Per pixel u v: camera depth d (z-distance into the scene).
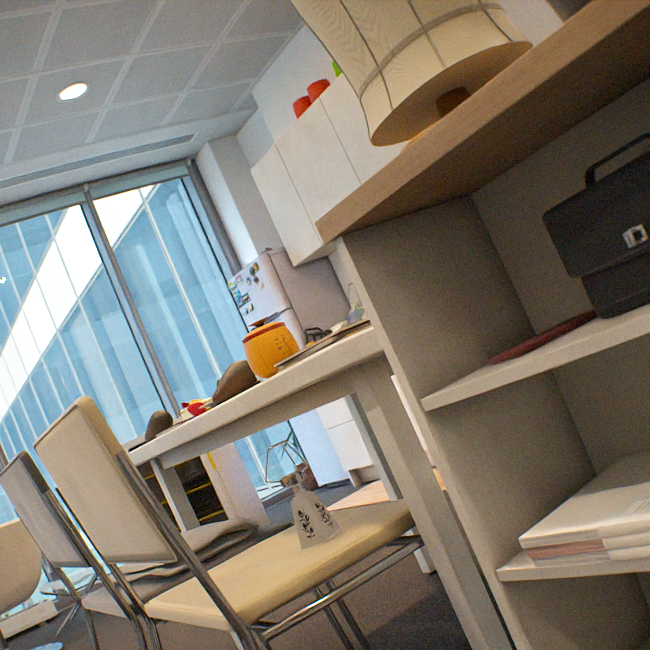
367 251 1.080
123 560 1.296
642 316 0.730
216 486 4.267
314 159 4.795
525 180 1.116
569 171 1.049
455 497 1.042
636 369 1.058
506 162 1.068
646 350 1.035
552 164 1.068
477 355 1.122
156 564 1.606
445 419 1.061
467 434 1.072
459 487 1.040
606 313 0.871
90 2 3.594
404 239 1.119
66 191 5.787
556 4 0.734
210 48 4.697
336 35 0.998
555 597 1.067
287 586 1.105
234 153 6.361
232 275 6.377
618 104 0.950
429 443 1.052
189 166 6.472
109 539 1.263
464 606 1.166
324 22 1.006
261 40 4.897
